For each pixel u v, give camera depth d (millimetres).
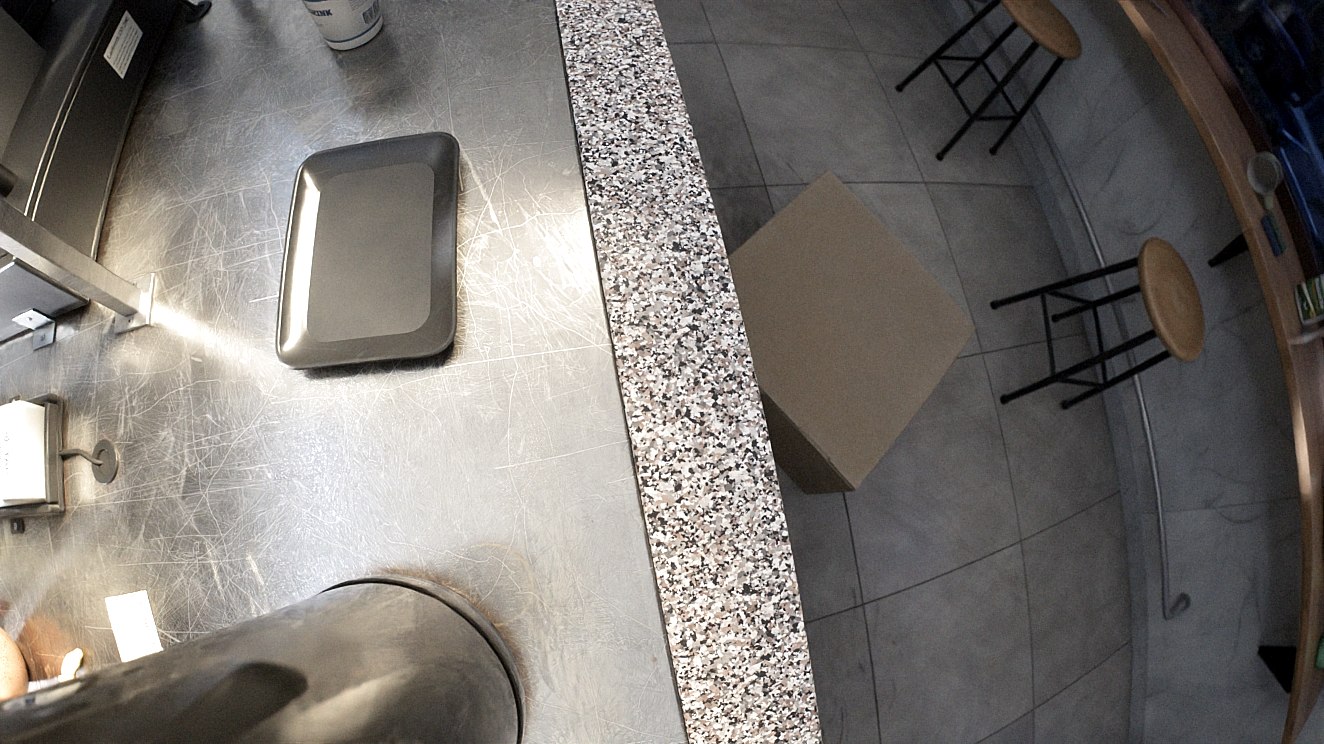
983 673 1218
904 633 1220
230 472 303
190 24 376
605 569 324
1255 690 718
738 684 316
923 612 1238
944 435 1348
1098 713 1222
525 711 281
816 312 1087
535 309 353
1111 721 1220
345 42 372
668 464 342
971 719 1184
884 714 1168
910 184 1515
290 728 101
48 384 285
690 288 369
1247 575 852
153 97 353
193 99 357
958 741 1167
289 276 324
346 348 323
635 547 329
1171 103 946
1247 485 886
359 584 262
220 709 89
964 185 1552
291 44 380
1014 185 1599
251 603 286
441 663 204
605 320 357
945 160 1565
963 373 1396
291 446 313
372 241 343
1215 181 880
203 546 288
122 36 293
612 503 333
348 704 130
